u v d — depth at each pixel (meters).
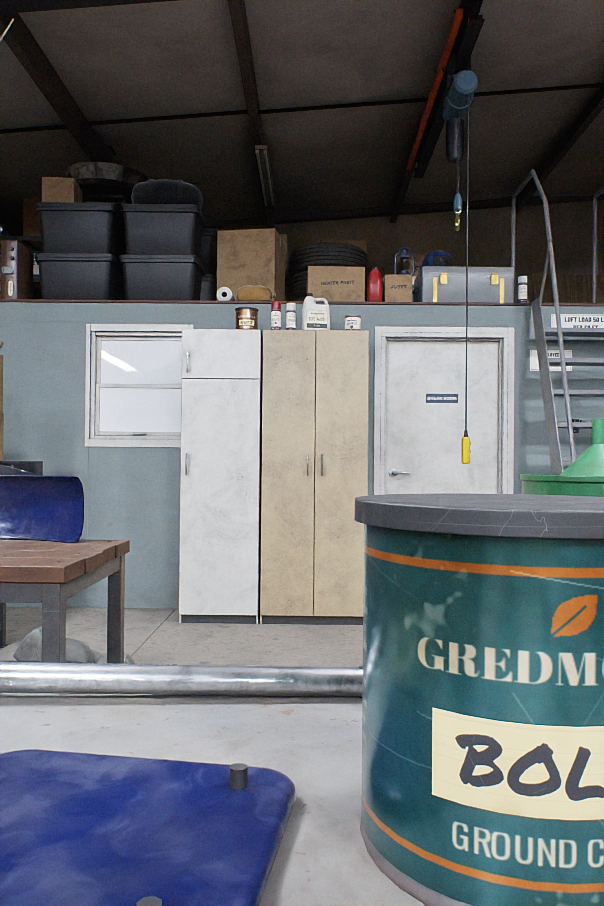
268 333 4.568
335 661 3.719
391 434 5.116
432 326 5.048
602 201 8.167
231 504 4.561
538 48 5.050
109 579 2.200
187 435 4.567
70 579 1.694
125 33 4.574
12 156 6.199
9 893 0.278
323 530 4.554
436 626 0.290
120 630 2.199
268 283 5.379
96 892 0.279
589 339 5.036
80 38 4.617
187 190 5.328
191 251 5.252
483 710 0.279
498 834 0.275
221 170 6.775
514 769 0.273
